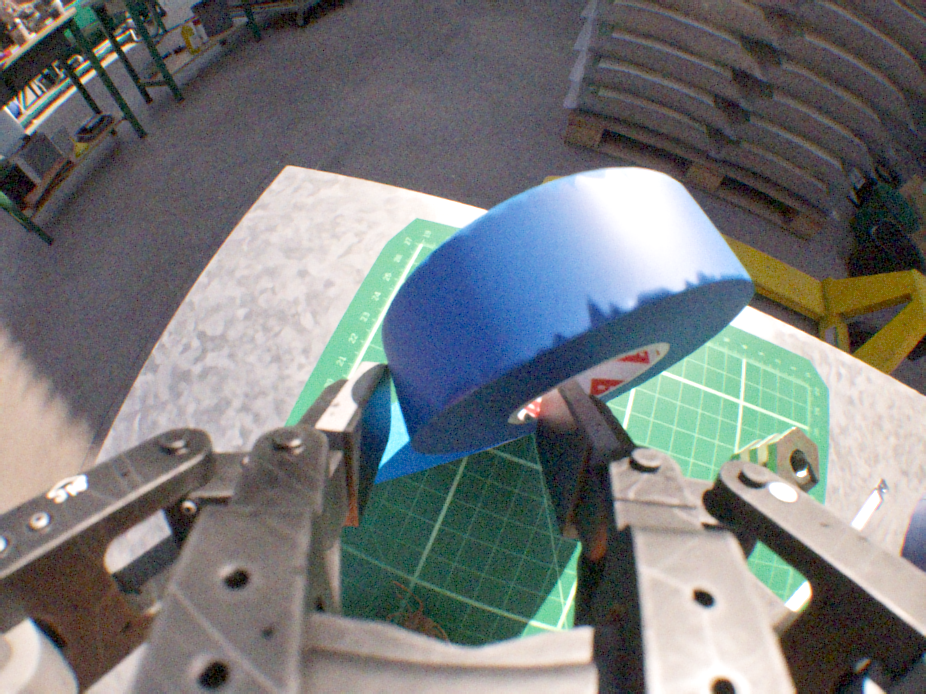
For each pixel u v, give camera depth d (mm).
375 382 82
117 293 1196
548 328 51
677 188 63
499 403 69
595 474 59
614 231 53
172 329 153
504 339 54
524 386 64
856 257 1100
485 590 106
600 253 52
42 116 2344
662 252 51
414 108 1568
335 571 53
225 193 1386
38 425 957
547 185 58
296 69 1853
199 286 163
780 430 122
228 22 1920
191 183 1441
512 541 112
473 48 1857
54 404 995
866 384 129
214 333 151
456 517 117
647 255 51
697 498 51
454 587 107
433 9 2207
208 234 1290
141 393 140
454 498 119
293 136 1525
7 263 1364
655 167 1349
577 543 111
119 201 1450
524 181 1333
